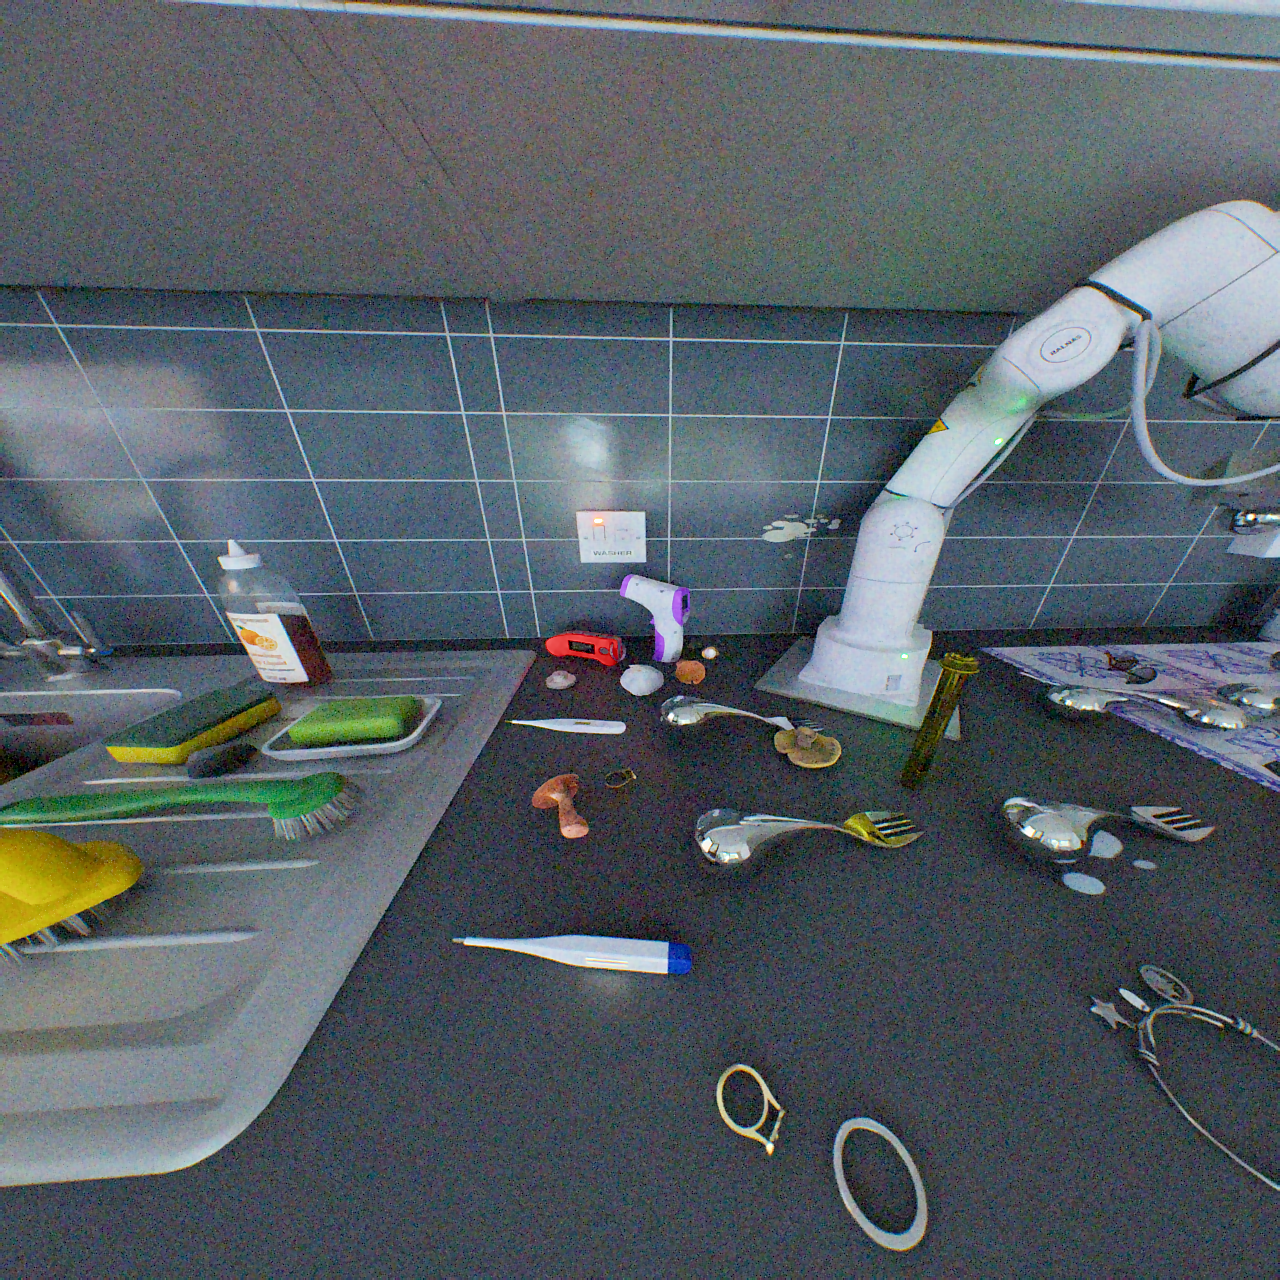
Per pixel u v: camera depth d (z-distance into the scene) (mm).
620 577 627
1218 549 662
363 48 196
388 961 213
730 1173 148
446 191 291
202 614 616
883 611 446
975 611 691
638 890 251
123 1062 174
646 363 500
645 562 618
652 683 466
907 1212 140
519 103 223
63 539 556
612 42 193
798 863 269
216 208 309
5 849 208
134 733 366
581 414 522
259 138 246
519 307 468
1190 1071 174
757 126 237
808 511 596
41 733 503
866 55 198
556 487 561
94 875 229
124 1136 153
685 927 230
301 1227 137
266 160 263
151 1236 135
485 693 484
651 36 190
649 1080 171
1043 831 256
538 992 200
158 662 566
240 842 287
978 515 613
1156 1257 132
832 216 316
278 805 282
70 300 443
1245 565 679
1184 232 270
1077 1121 160
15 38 192
